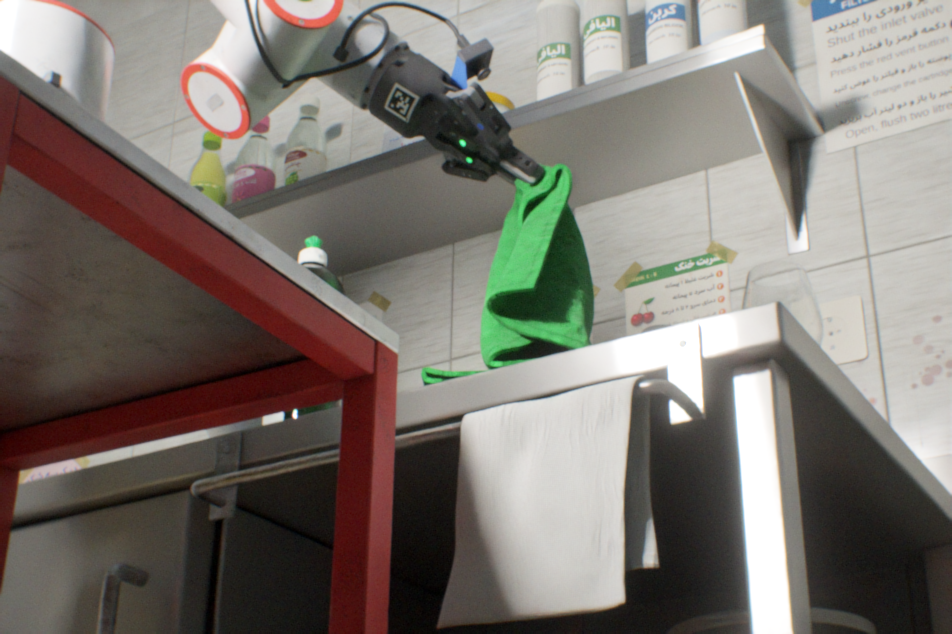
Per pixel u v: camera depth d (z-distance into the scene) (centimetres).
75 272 98.7
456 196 199.5
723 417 120.3
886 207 176.4
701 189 191.9
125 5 281.5
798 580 102.8
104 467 140.3
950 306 167.1
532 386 117.2
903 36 184.5
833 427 122.1
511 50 220.6
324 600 149.8
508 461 109.1
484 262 206.9
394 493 137.9
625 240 195.2
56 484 143.0
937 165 175.0
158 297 102.0
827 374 115.4
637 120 182.5
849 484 134.8
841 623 134.1
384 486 104.3
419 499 139.5
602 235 197.6
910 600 156.5
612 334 190.3
